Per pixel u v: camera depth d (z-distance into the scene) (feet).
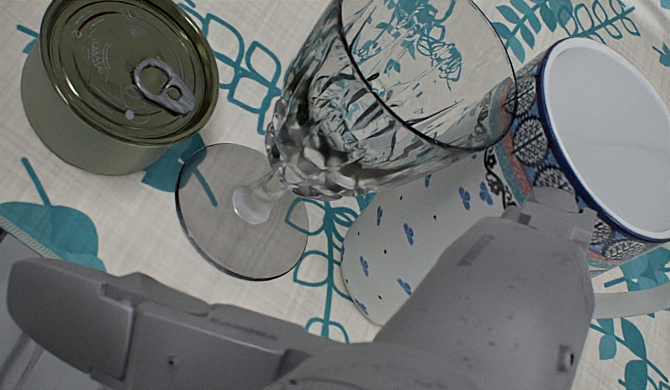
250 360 0.758
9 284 0.862
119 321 0.802
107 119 1.326
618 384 1.861
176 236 1.453
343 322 1.558
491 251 0.804
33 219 1.335
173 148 1.515
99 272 0.839
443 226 1.354
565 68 1.376
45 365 1.263
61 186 1.380
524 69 1.291
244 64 1.666
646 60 2.419
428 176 1.383
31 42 1.448
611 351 1.888
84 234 1.370
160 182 1.476
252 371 0.760
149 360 0.776
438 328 0.722
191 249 1.458
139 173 1.462
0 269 1.282
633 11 2.487
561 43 1.288
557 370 0.749
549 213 0.990
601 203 1.193
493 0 2.147
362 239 1.512
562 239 0.861
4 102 1.382
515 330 0.724
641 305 1.479
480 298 0.746
